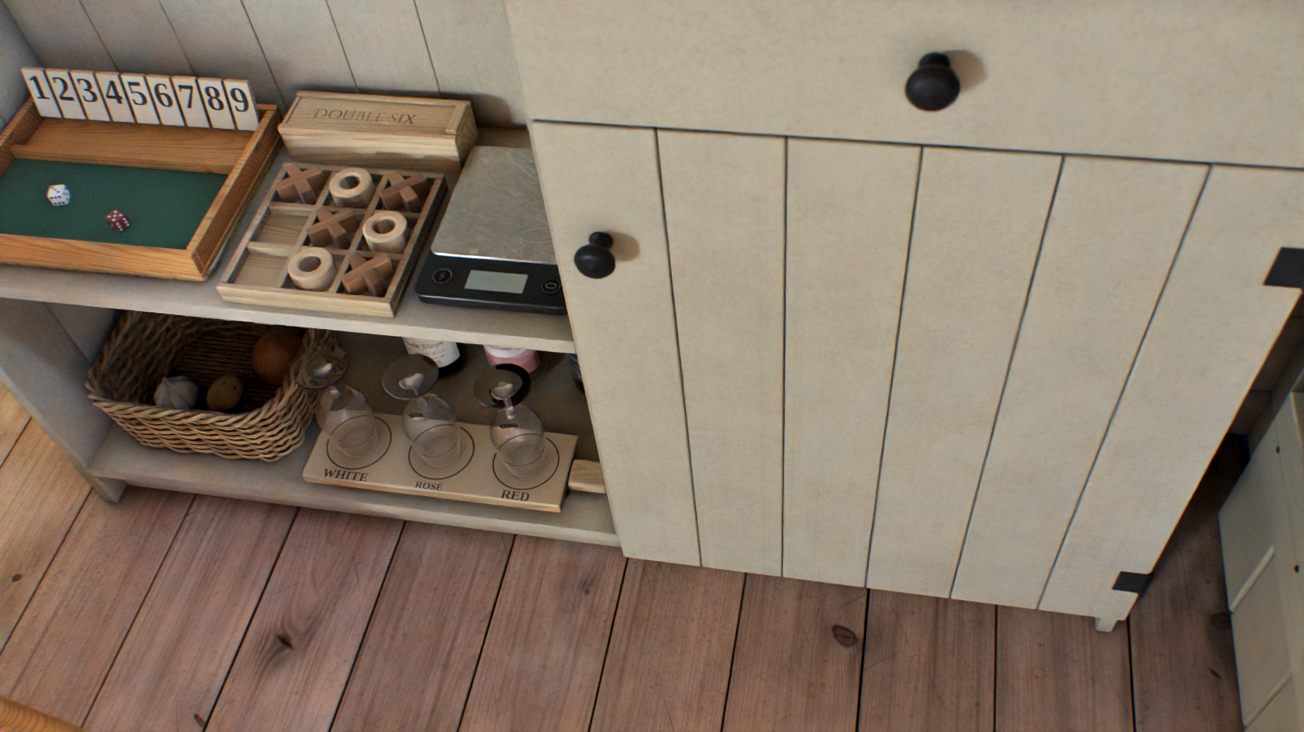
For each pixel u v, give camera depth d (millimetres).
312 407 1508
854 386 1037
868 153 822
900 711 1316
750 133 832
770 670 1357
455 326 1120
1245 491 1334
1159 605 1370
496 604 1436
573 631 1406
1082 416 1012
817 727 1312
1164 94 739
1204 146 765
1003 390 1009
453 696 1367
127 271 1179
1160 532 1133
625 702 1347
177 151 1282
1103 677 1322
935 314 942
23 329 1363
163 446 1495
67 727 1281
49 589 1498
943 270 901
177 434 1453
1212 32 699
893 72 763
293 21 1229
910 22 731
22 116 1299
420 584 1461
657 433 1156
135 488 1584
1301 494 1123
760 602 1410
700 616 1406
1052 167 802
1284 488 1169
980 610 1383
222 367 1577
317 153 1269
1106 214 826
